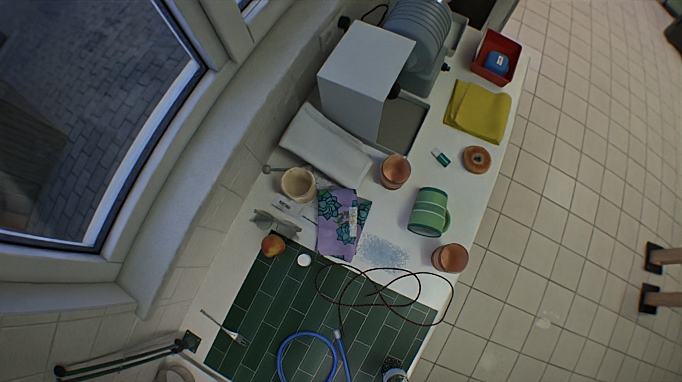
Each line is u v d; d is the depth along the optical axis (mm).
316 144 714
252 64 617
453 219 781
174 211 538
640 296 1518
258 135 702
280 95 708
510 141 1800
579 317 1514
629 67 1999
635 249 1605
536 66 1954
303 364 693
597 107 1876
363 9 927
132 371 536
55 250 357
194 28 431
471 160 793
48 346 279
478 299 1569
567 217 1675
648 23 2206
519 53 858
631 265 1577
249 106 590
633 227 1643
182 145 557
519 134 1812
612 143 1802
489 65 848
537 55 1982
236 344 705
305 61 739
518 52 873
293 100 793
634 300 1514
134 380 555
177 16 401
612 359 1422
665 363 1356
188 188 549
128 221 488
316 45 749
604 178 1735
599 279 1567
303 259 680
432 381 1461
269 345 705
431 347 1510
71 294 358
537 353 1474
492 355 1486
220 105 592
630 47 2068
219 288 741
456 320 1545
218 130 578
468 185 803
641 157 1775
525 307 1548
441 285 740
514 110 861
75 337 338
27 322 238
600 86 1927
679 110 1906
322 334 713
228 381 679
